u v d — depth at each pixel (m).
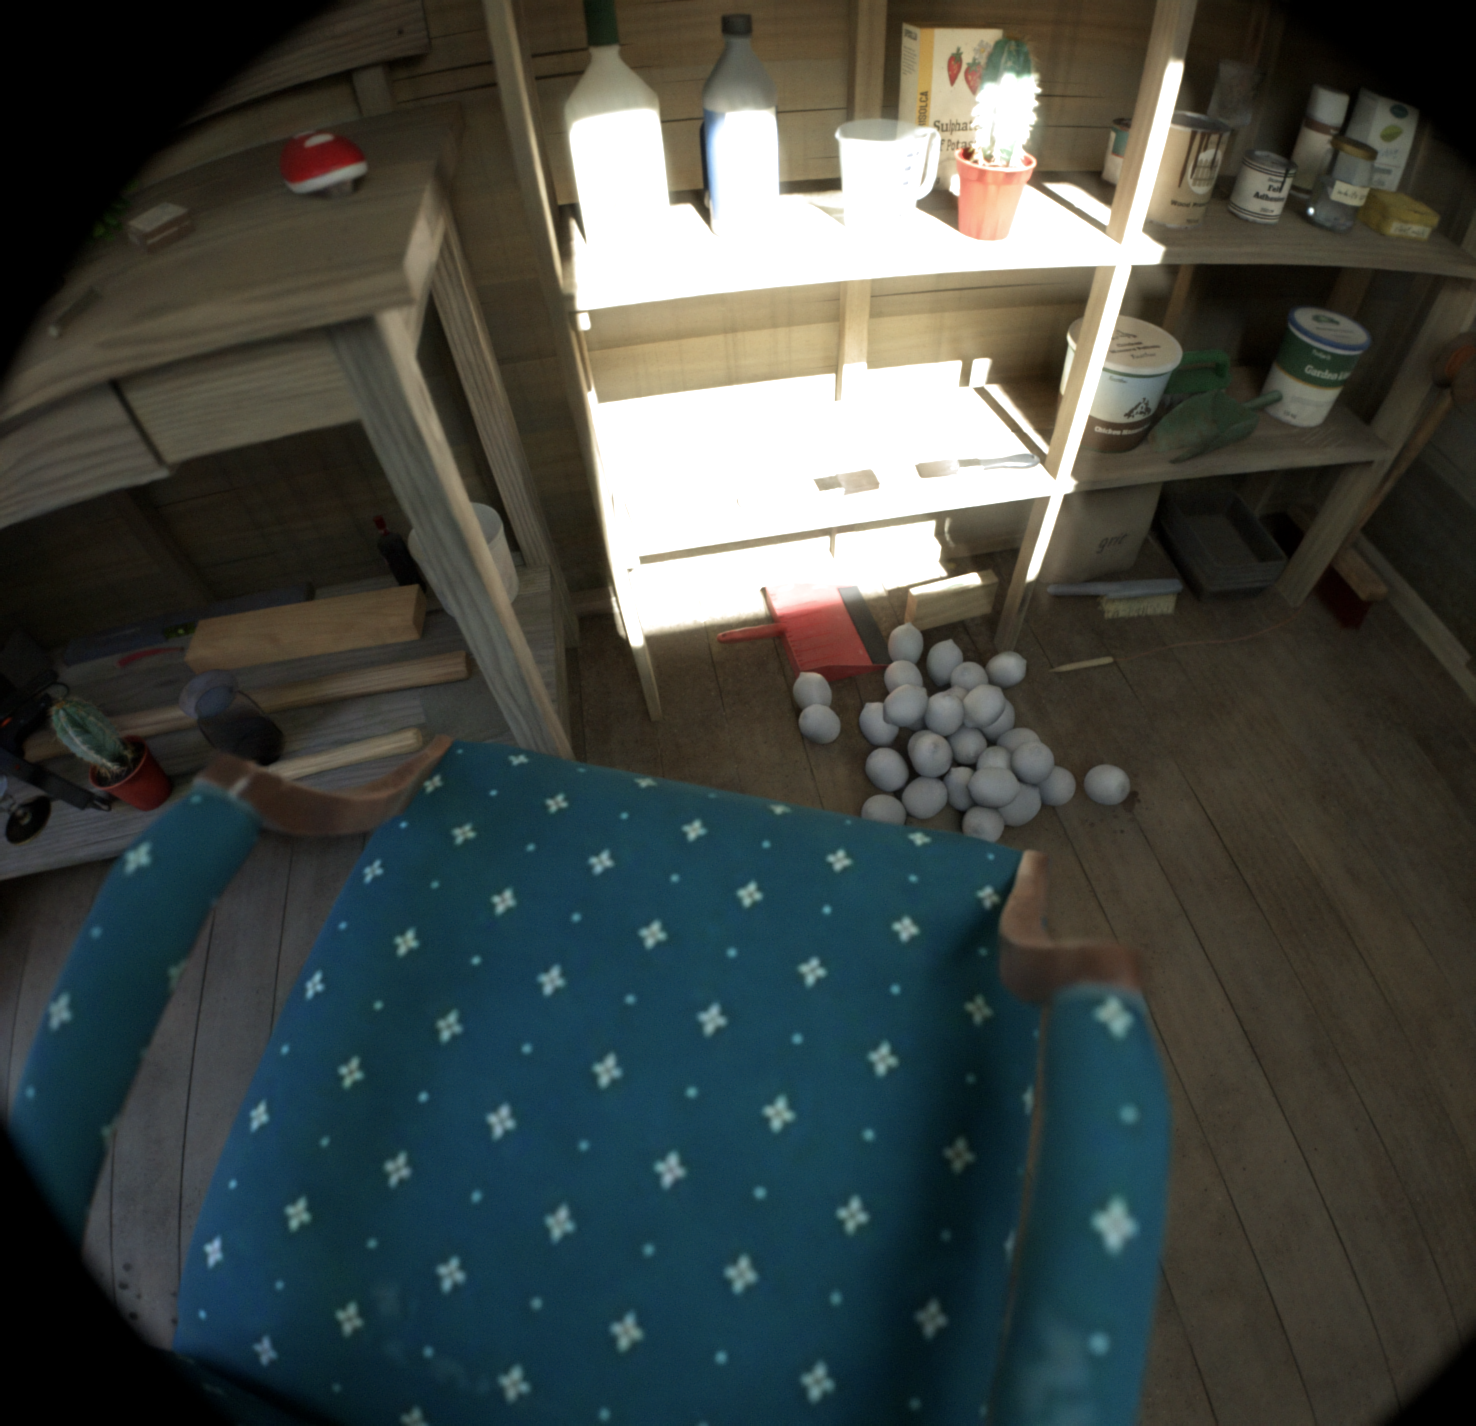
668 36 0.822
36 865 0.945
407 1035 0.606
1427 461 1.423
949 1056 0.602
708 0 0.798
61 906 1.128
